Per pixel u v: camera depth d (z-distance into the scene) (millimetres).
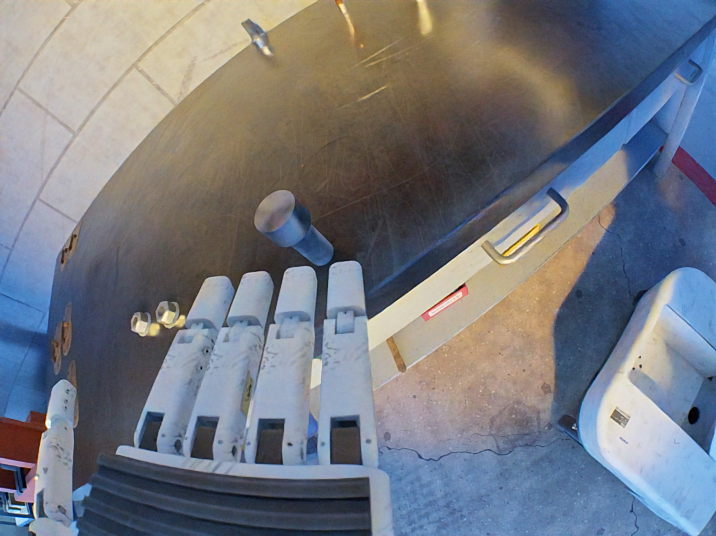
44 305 683
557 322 897
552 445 757
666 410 489
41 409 961
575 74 216
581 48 224
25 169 427
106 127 506
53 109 395
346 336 102
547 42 243
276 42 473
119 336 323
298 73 380
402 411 990
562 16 251
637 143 756
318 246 220
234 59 522
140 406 266
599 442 455
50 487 56
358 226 241
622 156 770
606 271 876
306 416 87
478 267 354
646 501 401
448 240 215
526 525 676
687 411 452
